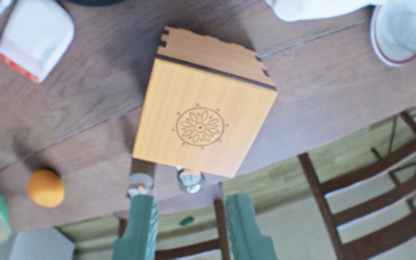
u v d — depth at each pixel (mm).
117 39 309
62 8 277
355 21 306
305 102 369
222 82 235
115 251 100
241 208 129
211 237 1617
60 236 1690
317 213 1454
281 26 310
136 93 350
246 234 112
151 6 291
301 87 356
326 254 1238
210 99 244
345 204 1412
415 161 1368
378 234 548
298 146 412
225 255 766
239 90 240
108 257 1754
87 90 343
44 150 393
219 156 280
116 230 1747
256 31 313
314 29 313
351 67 342
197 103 246
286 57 332
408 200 1060
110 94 348
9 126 365
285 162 1463
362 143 1430
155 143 267
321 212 651
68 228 1744
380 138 1421
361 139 1413
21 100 342
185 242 1655
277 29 312
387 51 316
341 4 199
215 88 238
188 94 240
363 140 1418
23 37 284
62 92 341
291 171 1504
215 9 297
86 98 349
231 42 320
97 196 453
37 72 314
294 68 341
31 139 381
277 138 401
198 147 272
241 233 113
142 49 318
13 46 289
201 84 235
